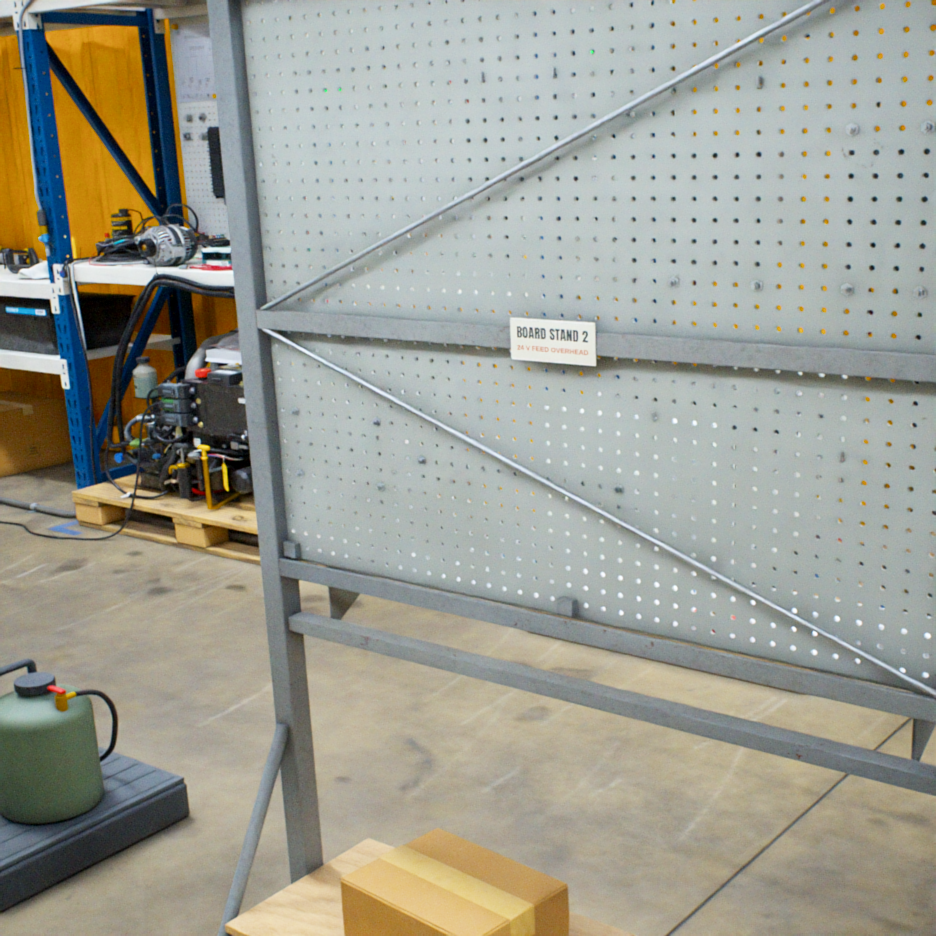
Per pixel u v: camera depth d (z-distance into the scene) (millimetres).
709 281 1555
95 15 4969
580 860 2634
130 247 4927
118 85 5615
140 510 5218
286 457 2046
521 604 1844
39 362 5187
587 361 1655
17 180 6168
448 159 1728
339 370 1908
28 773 2619
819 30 1407
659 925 2412
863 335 1462
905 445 1466
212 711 3377
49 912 2526
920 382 1438
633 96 1552
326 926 2093
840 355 1462
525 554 1818
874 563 1522
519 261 1703
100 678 3610
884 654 1543
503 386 1768
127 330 4717
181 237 4698
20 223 6239
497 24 1635
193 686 3535
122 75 5585
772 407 1548
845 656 1573
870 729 3142
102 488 5026
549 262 1677
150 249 4662
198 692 3496
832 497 1532
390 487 1934
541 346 1689
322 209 1876
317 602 4127
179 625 3978
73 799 2663
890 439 1474
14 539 4901
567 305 1678
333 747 3155
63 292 4988
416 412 1842
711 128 1506
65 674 3647
